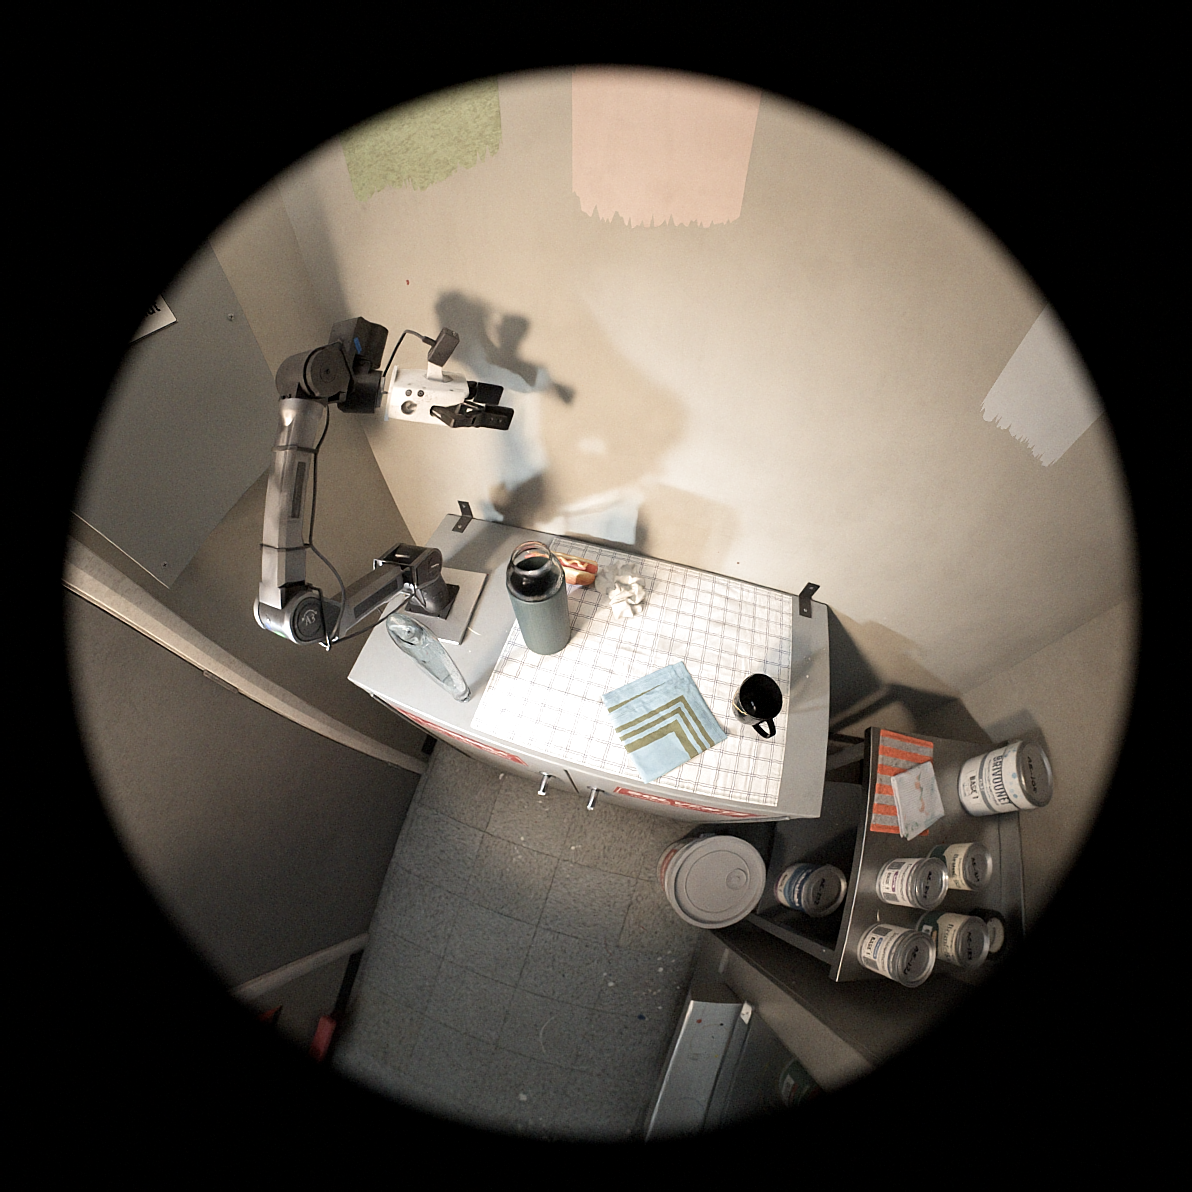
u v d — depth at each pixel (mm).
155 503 235
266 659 552
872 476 470
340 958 728
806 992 444
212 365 246
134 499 207
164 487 242
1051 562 390
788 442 486
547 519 792
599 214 280
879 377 343
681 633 697
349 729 840
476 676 640
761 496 586
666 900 1098
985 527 426
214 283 198
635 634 694
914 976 308
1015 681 632
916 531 509
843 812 1041
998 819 526
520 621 582
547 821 1265
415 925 971
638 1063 693
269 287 305
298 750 659
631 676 649
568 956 963
